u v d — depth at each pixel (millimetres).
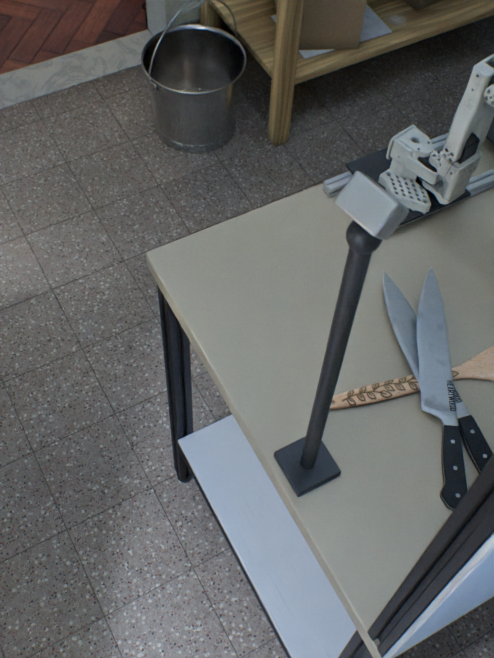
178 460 1620
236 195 2201
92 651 1525
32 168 2227
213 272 1090
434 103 2450
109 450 1759
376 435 961
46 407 1812
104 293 1997
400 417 977
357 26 2167
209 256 1106
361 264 601
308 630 1342
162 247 1111
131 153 2276
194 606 1579
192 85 2384
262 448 946
